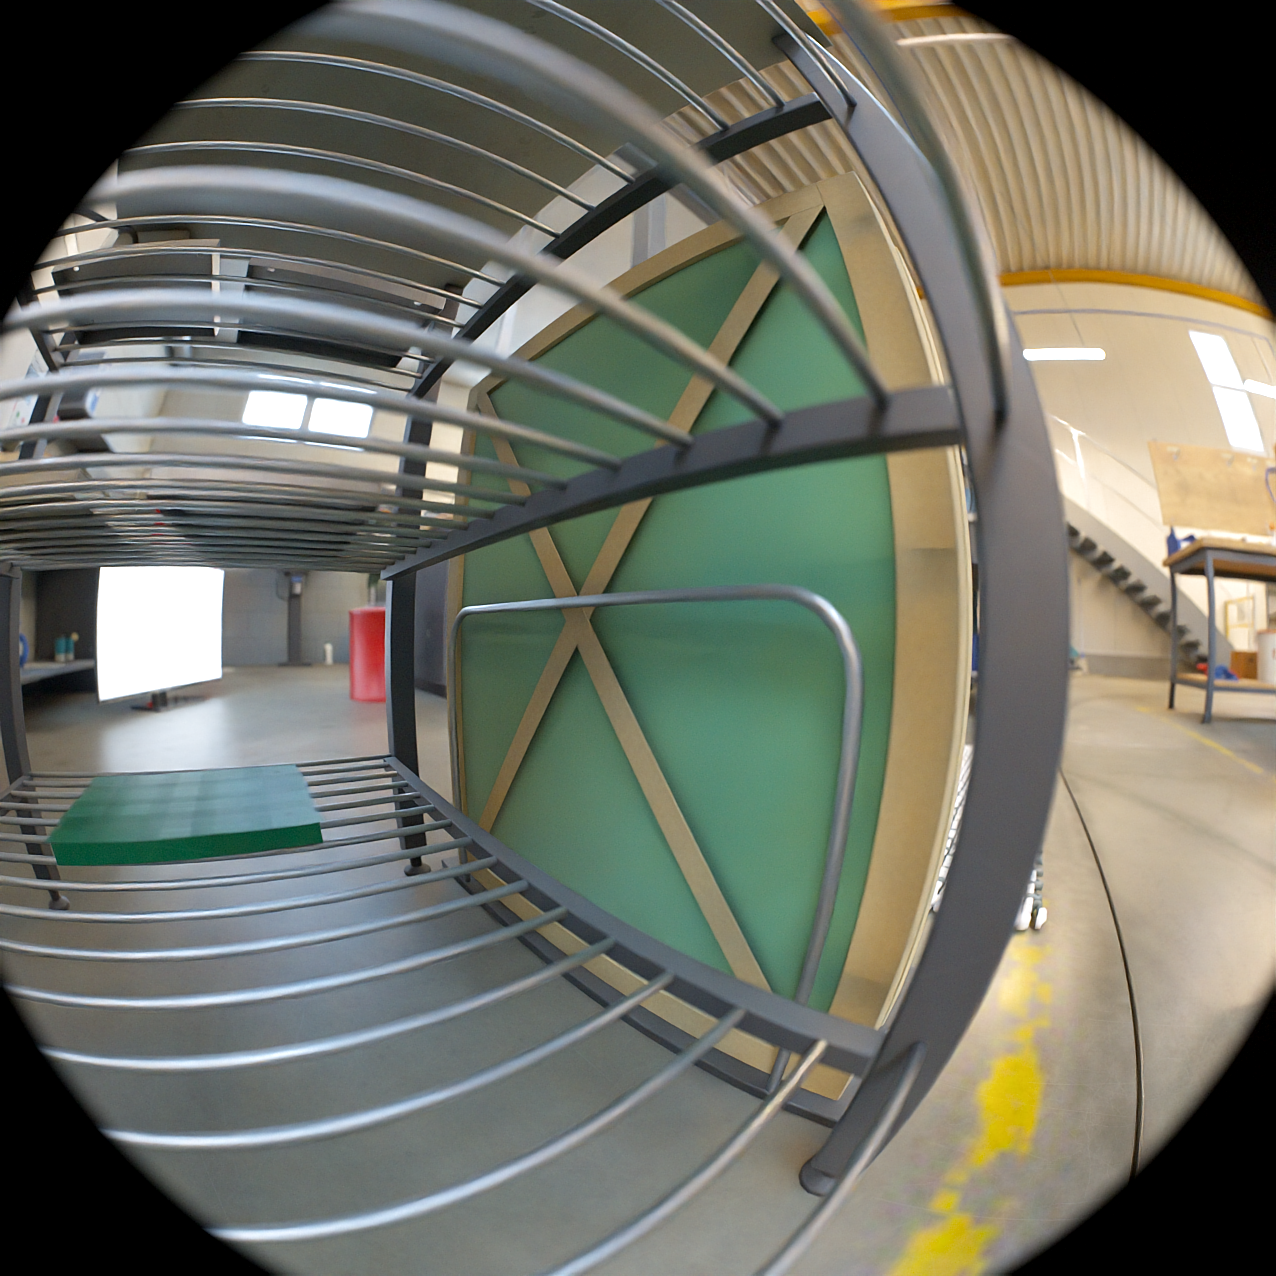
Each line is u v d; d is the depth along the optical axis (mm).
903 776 173
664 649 277
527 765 388
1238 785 296
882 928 172
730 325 226
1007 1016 195
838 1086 169
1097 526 3231
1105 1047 100
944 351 98
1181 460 1023
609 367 310
